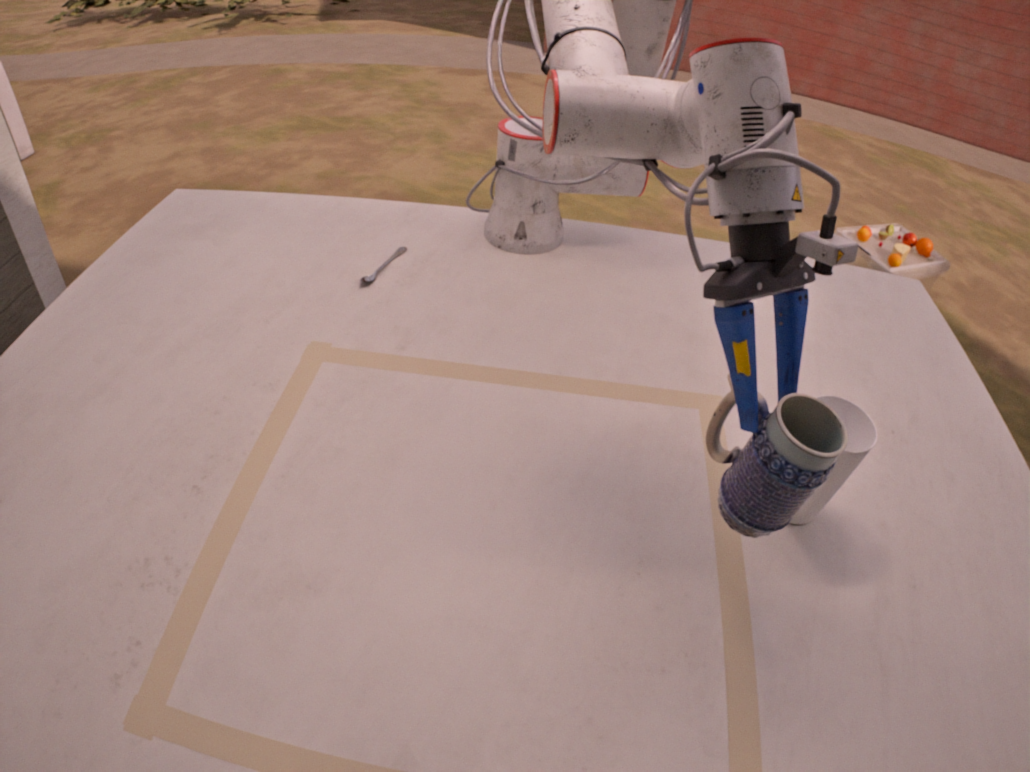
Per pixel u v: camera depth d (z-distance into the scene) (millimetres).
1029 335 2748
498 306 957
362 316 918
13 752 410
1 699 439
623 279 1041
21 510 598
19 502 605
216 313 904
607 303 984
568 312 958
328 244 1071
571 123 506
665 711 509
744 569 628
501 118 4299
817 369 896
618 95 502
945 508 696
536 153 968
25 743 416
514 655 547
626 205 3324
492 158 3701
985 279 3178
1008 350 2611
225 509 641
